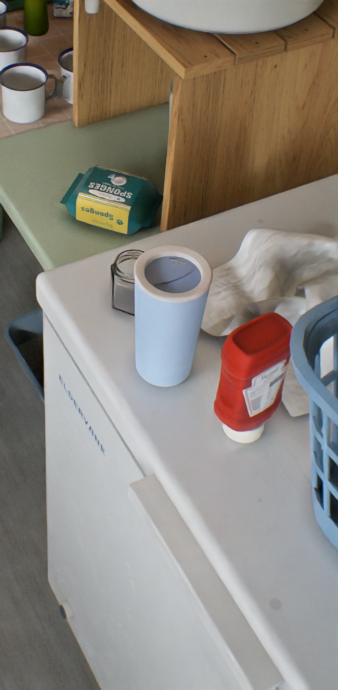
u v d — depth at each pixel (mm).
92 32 1633
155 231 1548
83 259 1355
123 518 1291
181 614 1186
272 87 1438
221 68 1356
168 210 1500
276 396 1101
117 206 1502
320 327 956
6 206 1605
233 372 1033
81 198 1519
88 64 1672
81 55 1652
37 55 1926
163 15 1383
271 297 1277
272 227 1414
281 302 1213
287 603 985
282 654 948
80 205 1522
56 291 1304
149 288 1078
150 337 1126
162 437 1132
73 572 1645
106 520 1368
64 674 1767
